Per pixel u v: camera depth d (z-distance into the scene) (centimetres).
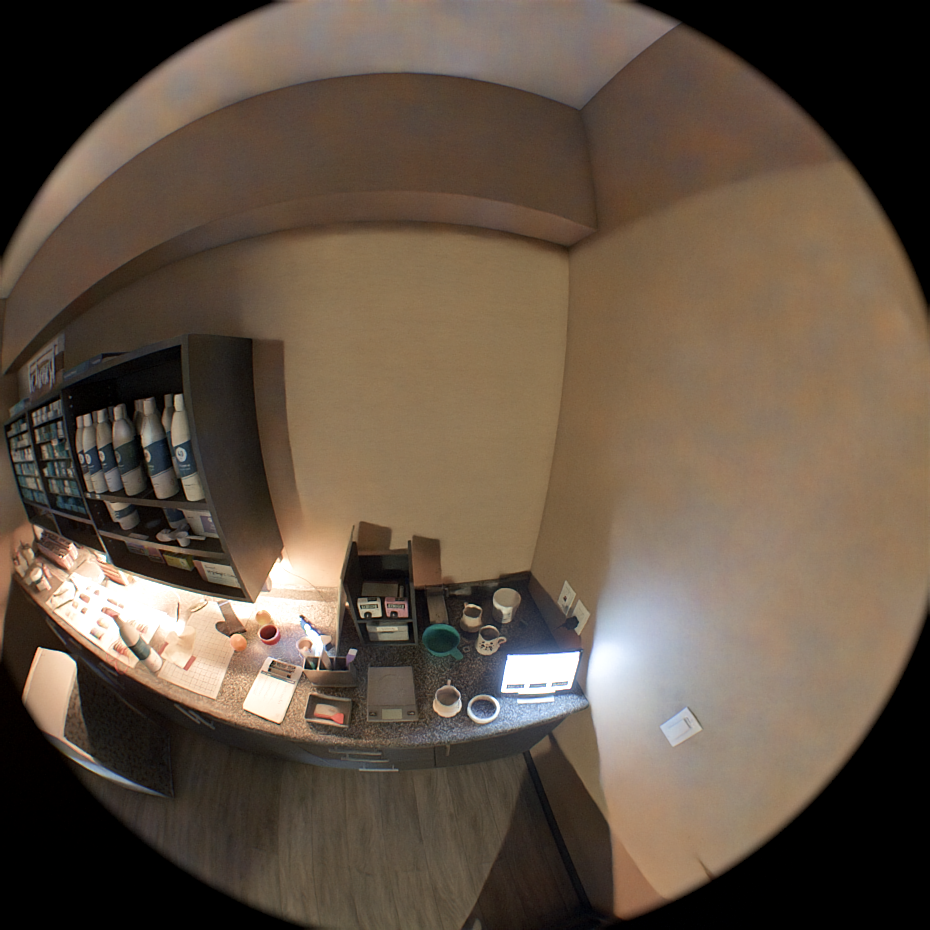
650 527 50.5
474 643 84.4
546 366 83.8
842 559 9.2
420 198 48.9
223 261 52.6
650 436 51.0
